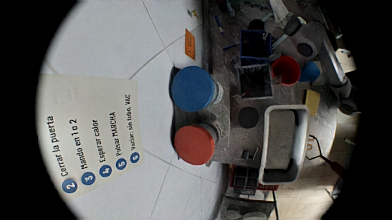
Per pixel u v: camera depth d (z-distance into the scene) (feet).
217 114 1.162
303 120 0.929
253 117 1.378
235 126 1.534
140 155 0.551
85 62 0.275
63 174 0.174
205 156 0.703
